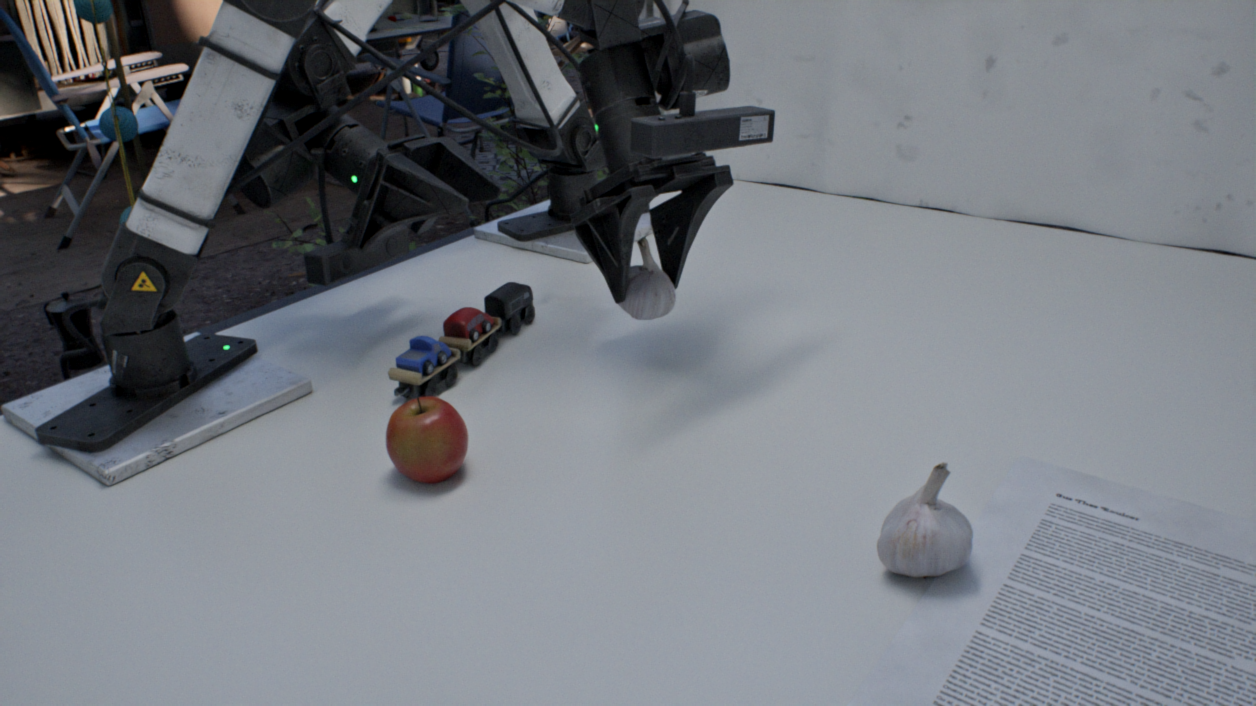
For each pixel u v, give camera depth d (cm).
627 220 77.0
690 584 59.0
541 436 76.3
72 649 55.6
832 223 123.4
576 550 62.5
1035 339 89.2
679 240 84.0
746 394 81.4
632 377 85.2
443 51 910.6
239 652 54.9
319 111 86.2
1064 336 89.5
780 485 68.6
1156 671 50.7
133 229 74.2
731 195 137.0
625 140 78.7
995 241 114.6
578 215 81.3
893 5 121.9
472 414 80.1
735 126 73.5
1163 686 49.8
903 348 88.5
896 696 50.0
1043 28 111.7
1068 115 113.9
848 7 125.0
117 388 80.3
